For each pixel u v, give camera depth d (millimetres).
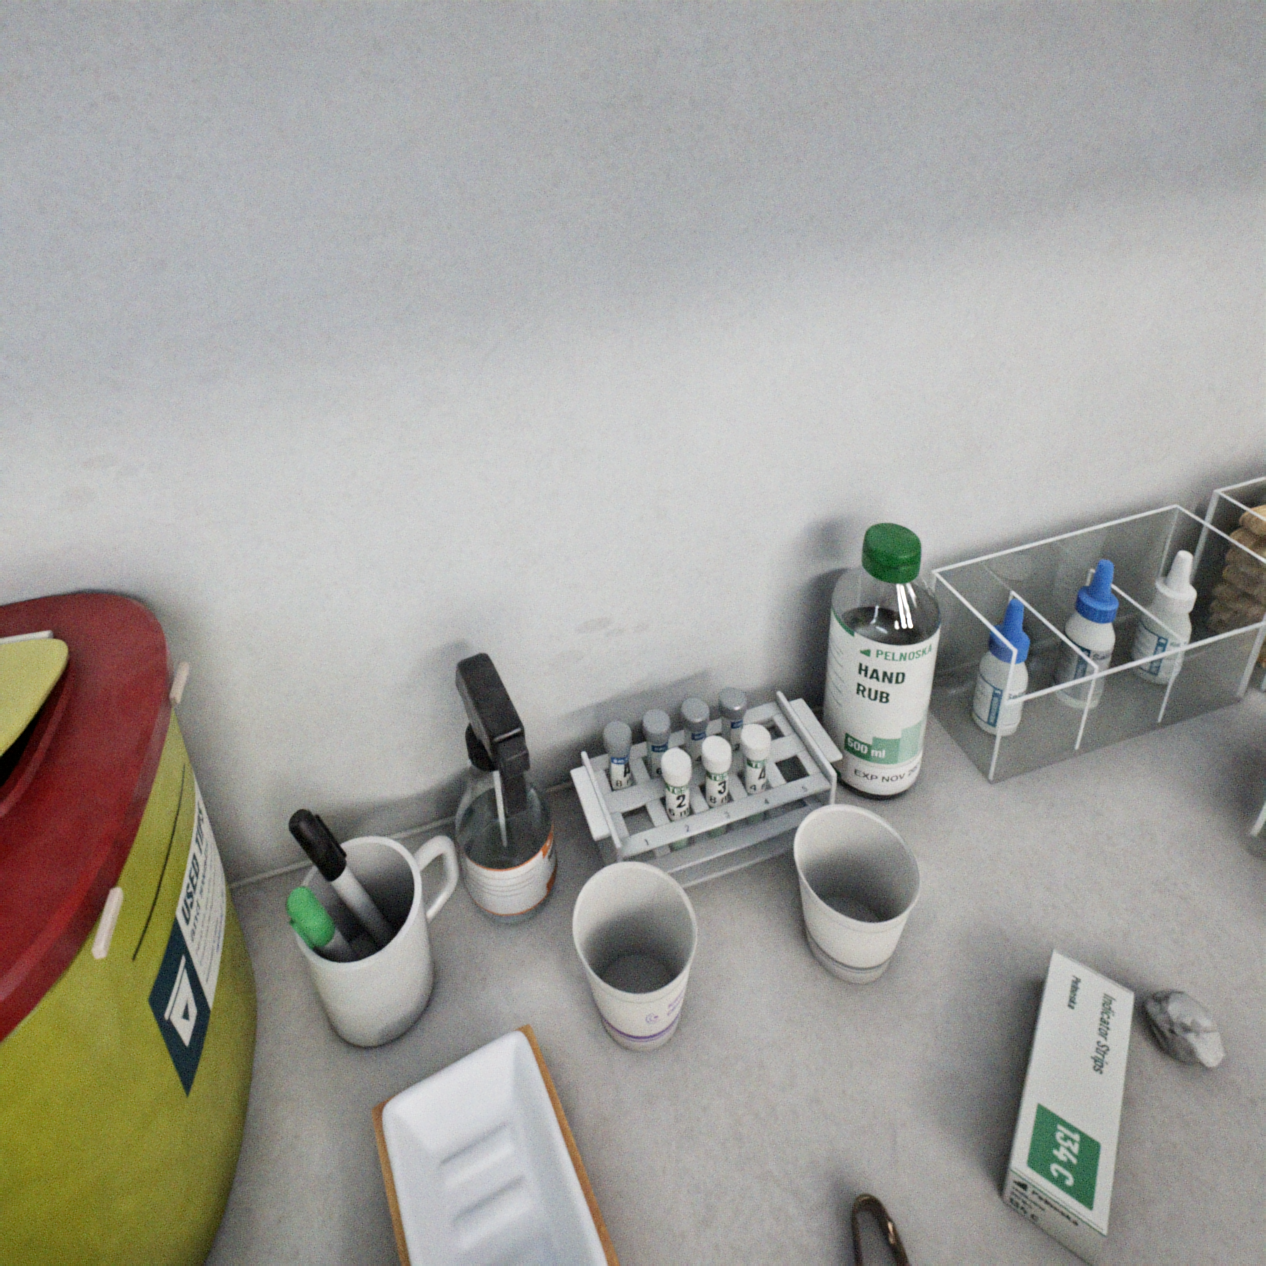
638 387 548
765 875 599
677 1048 512
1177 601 676
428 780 635
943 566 688
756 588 644
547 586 592
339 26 421
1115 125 563
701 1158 466
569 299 511
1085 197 580
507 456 543
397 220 466
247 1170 478
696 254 521
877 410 606
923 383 607
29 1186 341
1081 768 651
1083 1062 462
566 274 504
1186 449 708
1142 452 696
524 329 511
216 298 457
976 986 528
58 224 424
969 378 617
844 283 557
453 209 471
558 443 549
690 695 672
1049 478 680
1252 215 625
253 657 553
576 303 513
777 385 575
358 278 473
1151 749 660
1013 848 601
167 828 425
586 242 499
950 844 608
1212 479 732
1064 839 604
